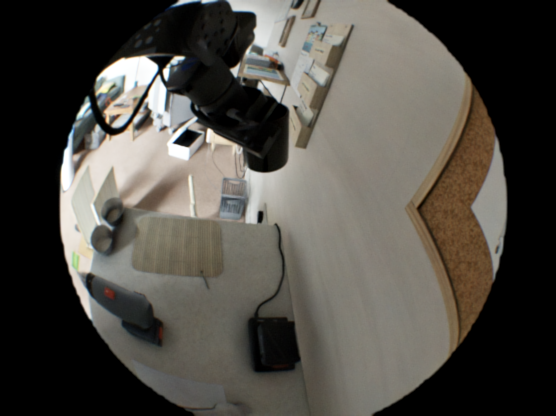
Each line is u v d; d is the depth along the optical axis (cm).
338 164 45.8
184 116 218.6
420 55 20.2
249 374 36.3
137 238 50.4
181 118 215.8
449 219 18.1
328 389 32.8
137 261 46.0
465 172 15.8
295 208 68.4
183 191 163.8
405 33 21.3
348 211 40.5
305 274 55.5
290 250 68.4
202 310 44.5
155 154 184.0
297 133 62.3
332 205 46.7
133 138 188.0
